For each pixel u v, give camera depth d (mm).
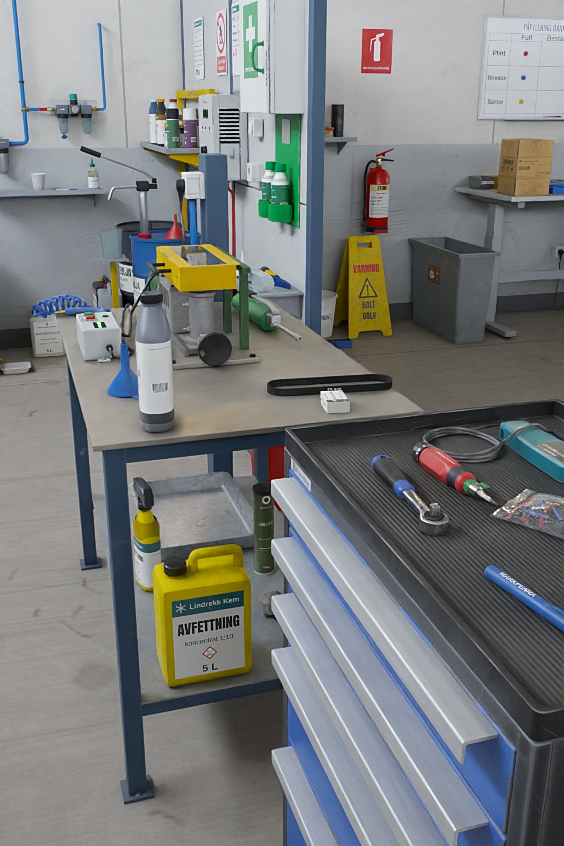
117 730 2047
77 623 2468
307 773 1325
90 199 5082
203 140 3958
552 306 6277
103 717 2090
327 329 5470
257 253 3868
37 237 5064
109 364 2021
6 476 3437
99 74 4877
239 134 3808
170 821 1788
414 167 5614
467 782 805
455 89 5525
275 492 1212
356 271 5442
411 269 5846
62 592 2624
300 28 3001
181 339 2119
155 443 1575
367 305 5479
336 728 1051
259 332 2308
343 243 5640
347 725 1024
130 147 5055
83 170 5018
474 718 752
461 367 4879
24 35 4703
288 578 1192
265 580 2237
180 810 1816
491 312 5666
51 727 2056
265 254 3747
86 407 1735
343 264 5530
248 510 2514
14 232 5017
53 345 5035
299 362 2042
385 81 5374
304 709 1195
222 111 3750
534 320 5946
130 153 5065
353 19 5194
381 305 5506
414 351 5192
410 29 5315
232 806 1827
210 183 2594
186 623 1774
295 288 3358
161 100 4760
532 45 5569
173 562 1793
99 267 5226
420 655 838
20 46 4714
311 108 3008
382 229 5506
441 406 4249
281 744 2004
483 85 5560
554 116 5738
